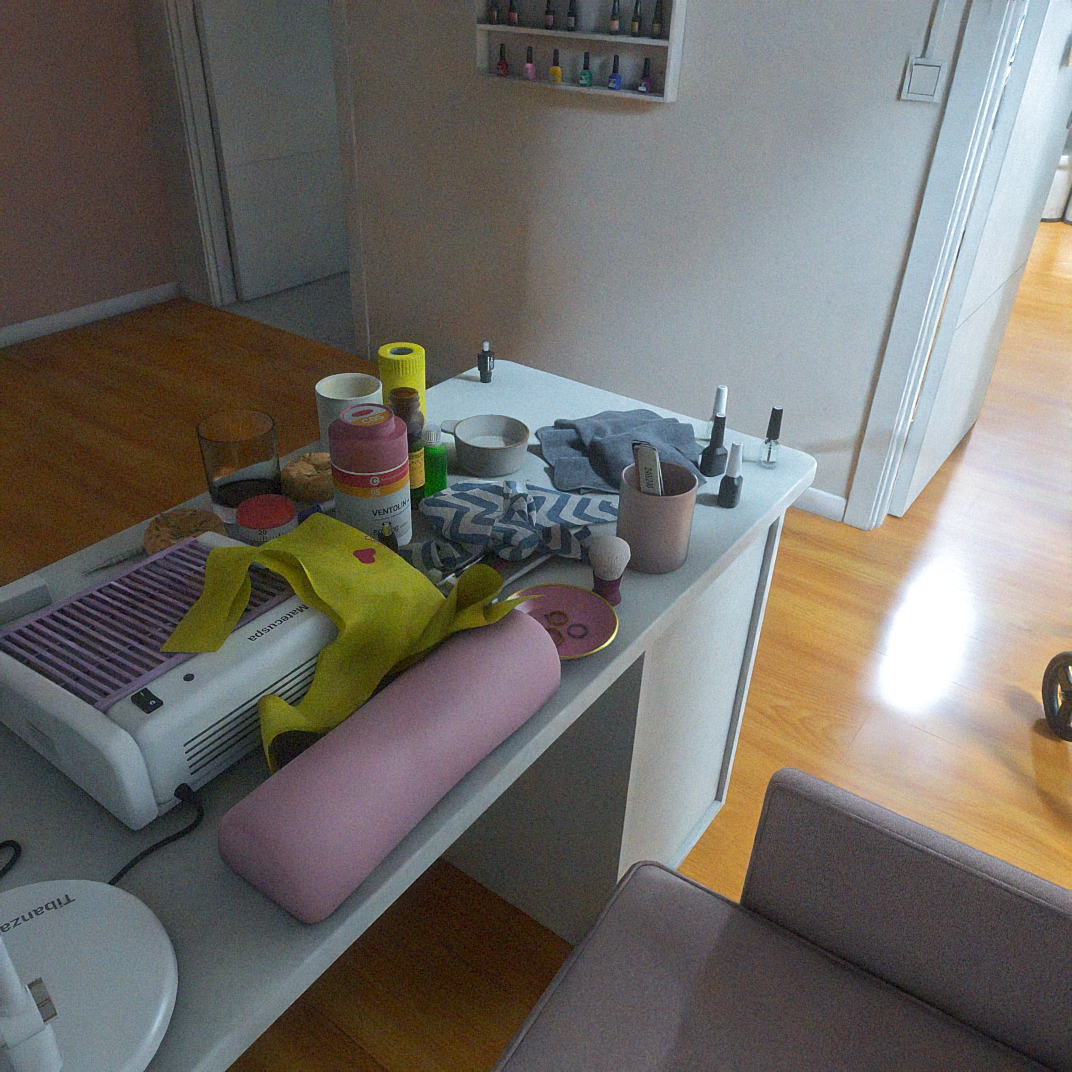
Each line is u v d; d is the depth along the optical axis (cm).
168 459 273.5
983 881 82.3
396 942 143.5
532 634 78.0
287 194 390.5
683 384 266.5
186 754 67.3
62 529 239.8
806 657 204.8
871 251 219.7
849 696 194.4
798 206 225.4
